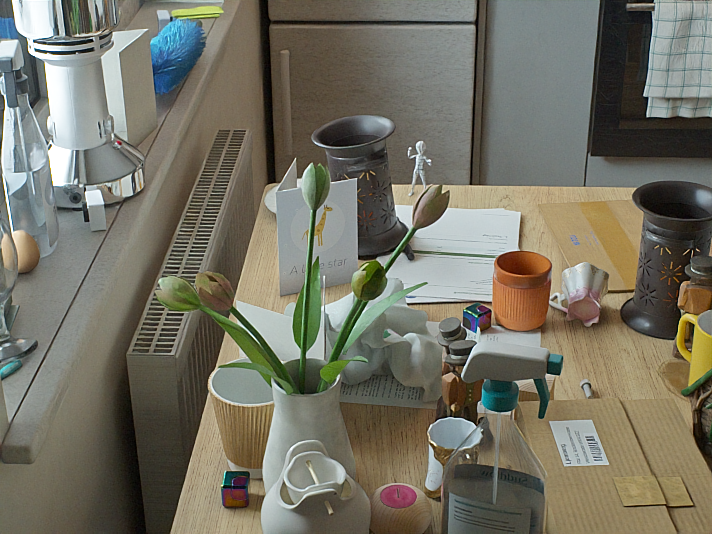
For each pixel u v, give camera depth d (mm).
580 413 1429
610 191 2068
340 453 1257
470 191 2073
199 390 1837
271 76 3294
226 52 2684
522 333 1665
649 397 1528
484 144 3421
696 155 3358
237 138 2332
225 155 2259
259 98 3263
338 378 1237
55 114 1707
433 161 3378
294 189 1693
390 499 1291
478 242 1892
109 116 1737
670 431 1402
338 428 1251
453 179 3401
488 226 1940
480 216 1972
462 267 1821
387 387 1553
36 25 1611
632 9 3114
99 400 1637
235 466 1393
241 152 2270
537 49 3283
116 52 1920
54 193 1621
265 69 3382
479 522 1184
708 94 3191
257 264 1849
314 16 3200
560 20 3243
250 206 2377
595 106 3305
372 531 1311
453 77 3260
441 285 1773
